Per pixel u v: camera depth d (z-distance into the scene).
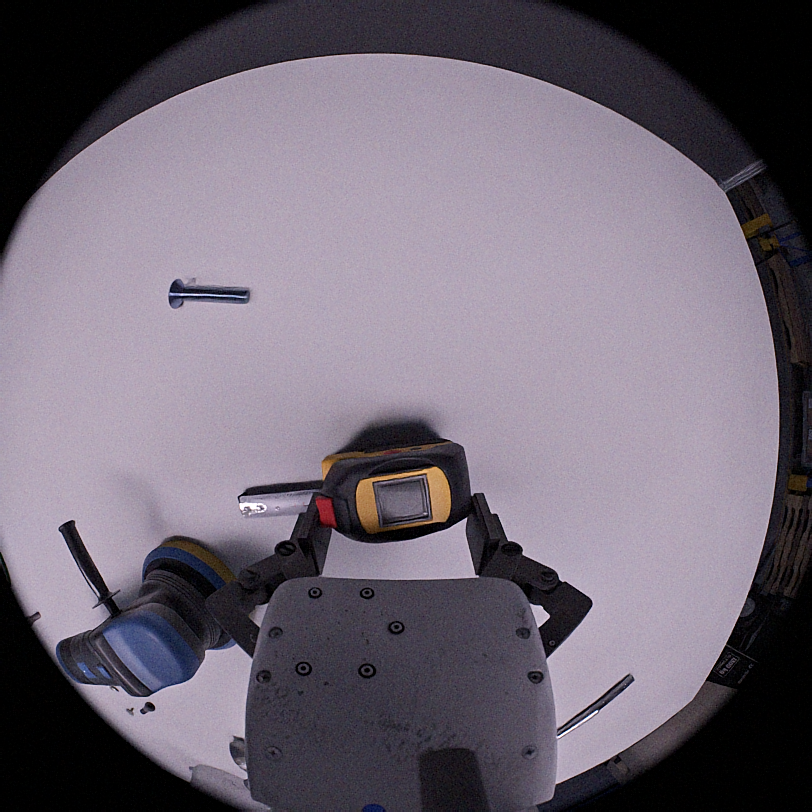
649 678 0.248
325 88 0.214
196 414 0.200
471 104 0.231
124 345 0.192
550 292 0.231
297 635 0.081
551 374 0.229
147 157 0.190
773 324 1.342
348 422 0.212
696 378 0.252
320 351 0.211
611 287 0.239
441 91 0.228
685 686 0.269
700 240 0.267
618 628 0.237
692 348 0.253
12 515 0.151
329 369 0.212
